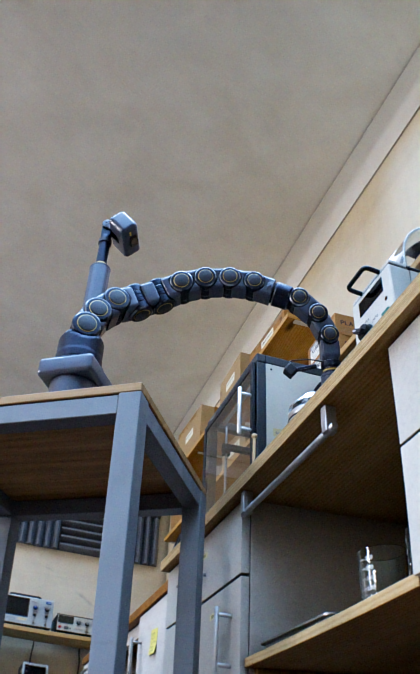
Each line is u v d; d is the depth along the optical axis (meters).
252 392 1.700
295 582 1.298
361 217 2.555
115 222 1.752
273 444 1.214
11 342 3.599
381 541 1.414
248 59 2.246
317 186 2.685
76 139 2.541
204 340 3.521
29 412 1.122
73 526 4.019
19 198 2.787
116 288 1.526
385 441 1.160
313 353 2.174
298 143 2.522
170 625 1.639
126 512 0.970
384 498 1.348
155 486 1.375
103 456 1.279
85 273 3.147
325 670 1.183
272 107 2.399
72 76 2.317
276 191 2.716
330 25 2.124
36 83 2.340
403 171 2.296
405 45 2.161
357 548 1.385
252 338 3.435
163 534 4.207
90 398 1.108
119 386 1.105
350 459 1.216
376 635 0.954
